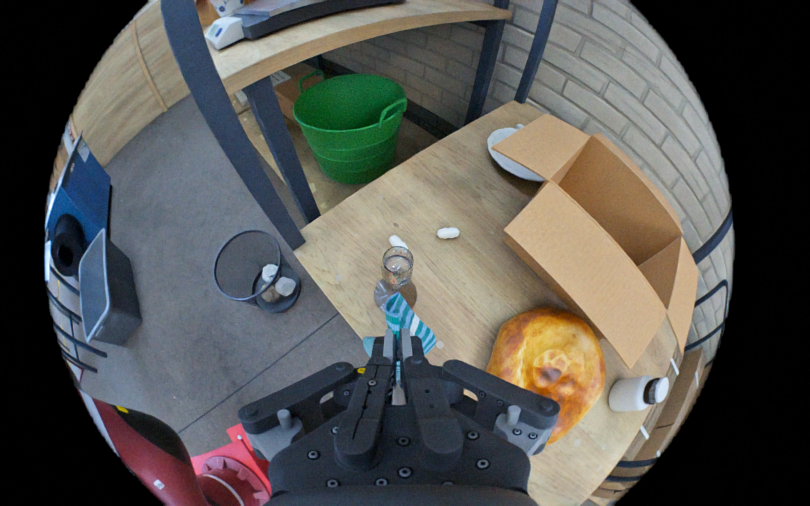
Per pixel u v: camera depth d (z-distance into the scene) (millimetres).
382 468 59
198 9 561
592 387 289
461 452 63
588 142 368
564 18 404
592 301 247
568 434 284
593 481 218
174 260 1097
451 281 415
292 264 1090
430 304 398
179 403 773
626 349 217
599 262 254
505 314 387
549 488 238
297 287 1038
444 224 464
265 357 905
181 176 1379
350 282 415
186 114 1775
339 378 107
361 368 123
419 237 452
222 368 872
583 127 611
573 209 277
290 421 81
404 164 533
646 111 392
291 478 52
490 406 90
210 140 1532
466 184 508
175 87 1811
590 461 247
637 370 315
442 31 749
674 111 297
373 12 378
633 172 316
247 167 262
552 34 475
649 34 184
